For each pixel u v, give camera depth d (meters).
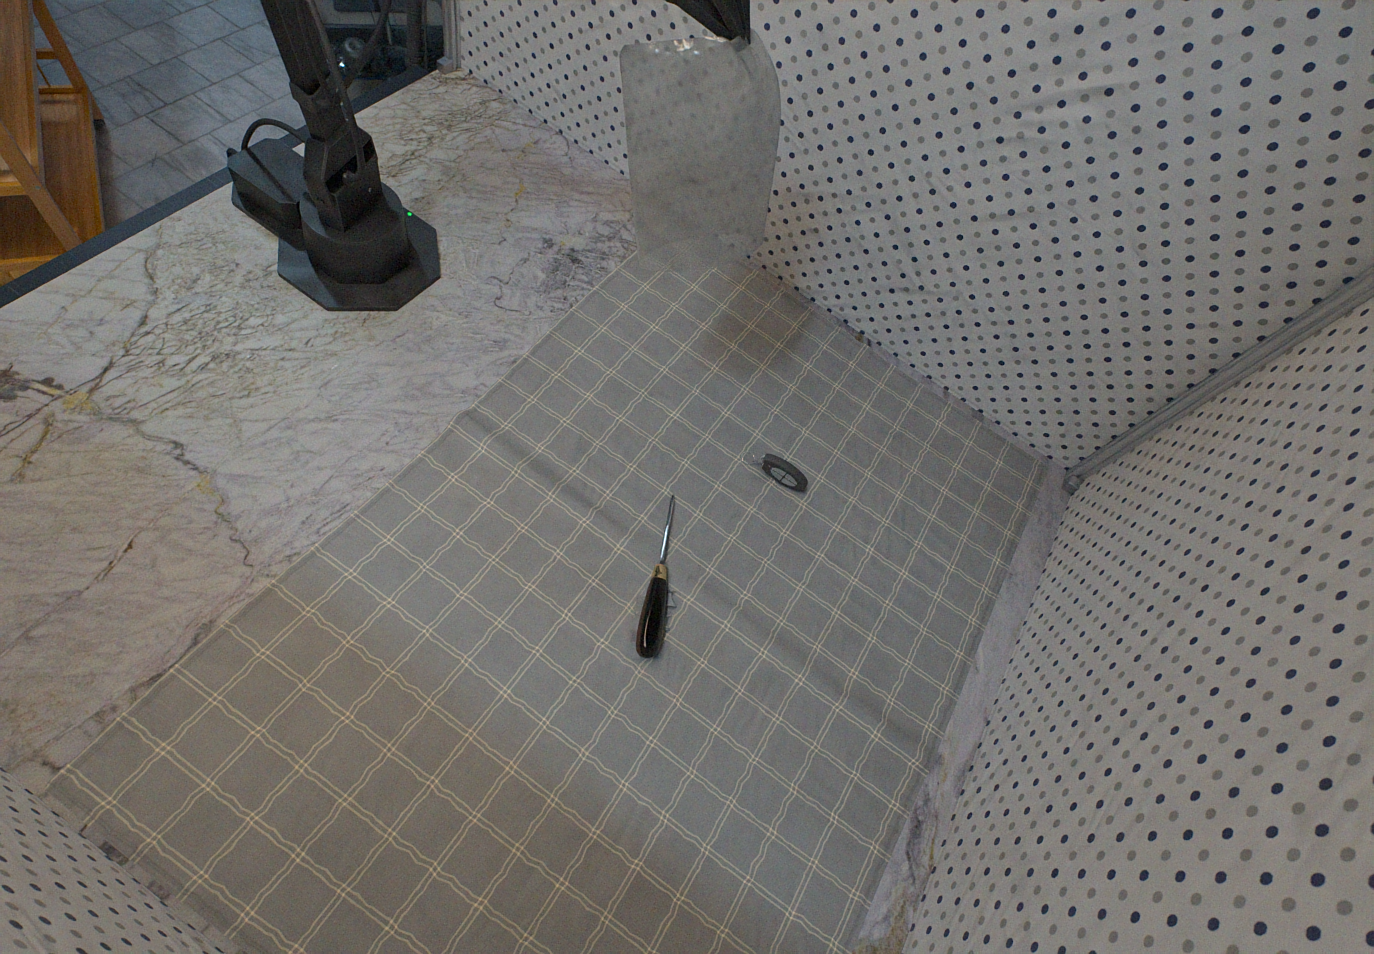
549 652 0.792
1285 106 0.676
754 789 0.776
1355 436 0.622
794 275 1.130
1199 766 0.548
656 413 0.974
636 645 0.799
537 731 0.751
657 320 1.050
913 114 0.864
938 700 0.875
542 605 0.814
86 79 1.952
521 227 1.073
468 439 0.884
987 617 0.947
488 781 0.719
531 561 0.835
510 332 0.980
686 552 0.888
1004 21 0.750
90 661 0.687
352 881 0.655
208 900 0.625
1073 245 0.869
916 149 0.891
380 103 1.124
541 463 0.895
